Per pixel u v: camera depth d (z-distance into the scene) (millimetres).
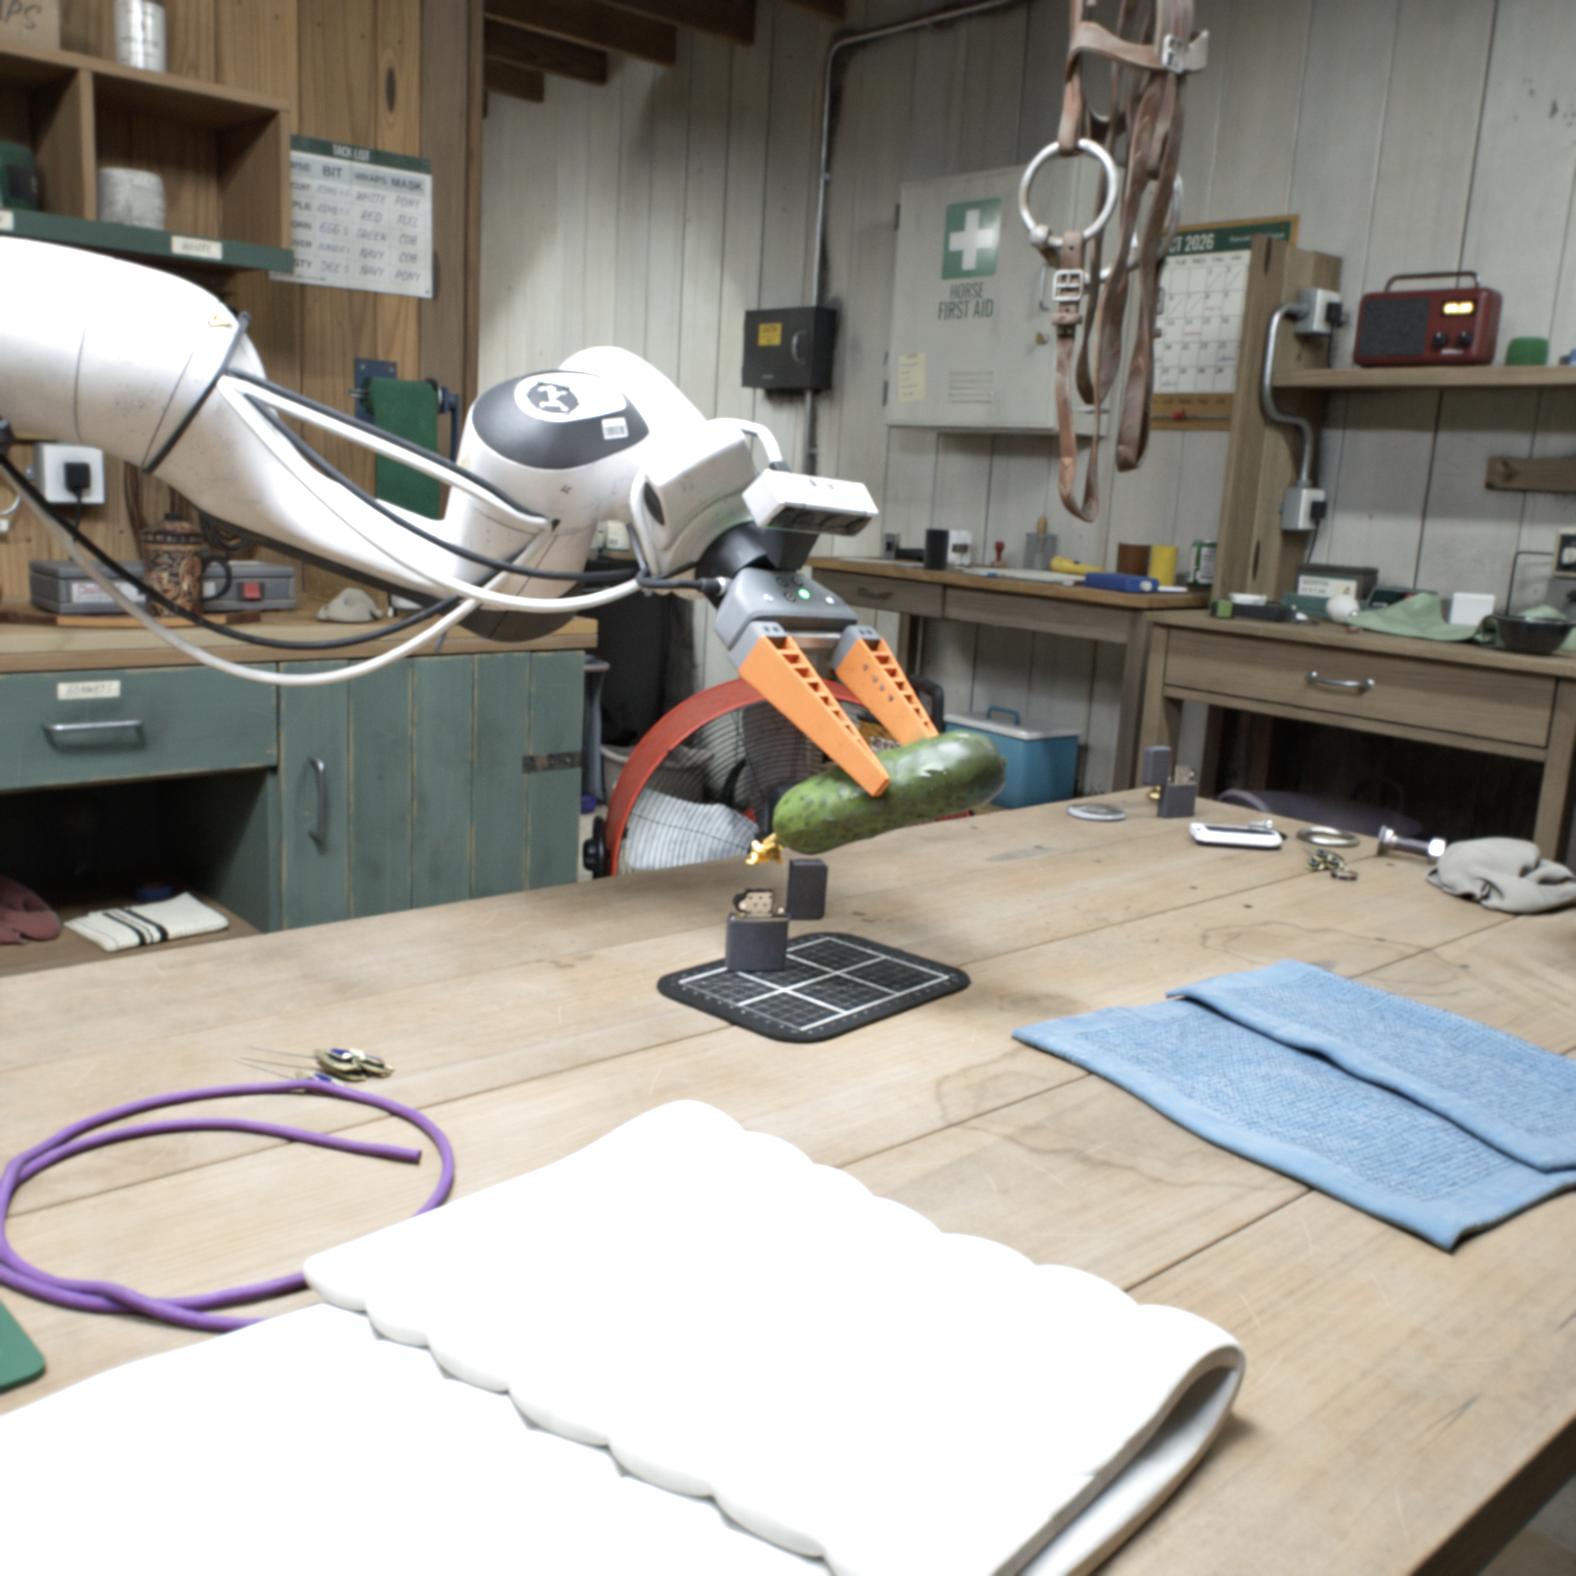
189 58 2307
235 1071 744
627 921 1026
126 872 2439
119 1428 455
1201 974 982
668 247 4930
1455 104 2984
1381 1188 677
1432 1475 485
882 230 4195
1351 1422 511
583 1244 554
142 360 828
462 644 2253
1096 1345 491
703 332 4833
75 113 2029
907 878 1178
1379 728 2656
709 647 4960
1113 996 930
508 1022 830
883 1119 732
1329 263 3154
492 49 4805
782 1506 419
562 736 2409
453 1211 572
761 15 4489
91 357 822
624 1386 471
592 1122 710
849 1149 697
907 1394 474
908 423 3889
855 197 4263
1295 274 3076
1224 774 3482
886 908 1092
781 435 4594
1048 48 3712
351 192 2510
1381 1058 823
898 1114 739
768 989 897
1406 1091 778
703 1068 782
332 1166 652
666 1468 438
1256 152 3316
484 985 886
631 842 2499
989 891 1153
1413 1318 579
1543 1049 834
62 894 2303
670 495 876
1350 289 3182
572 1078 760
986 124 3881
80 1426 453
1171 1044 840
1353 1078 808
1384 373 2877
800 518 872
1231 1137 721
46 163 2144
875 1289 535
